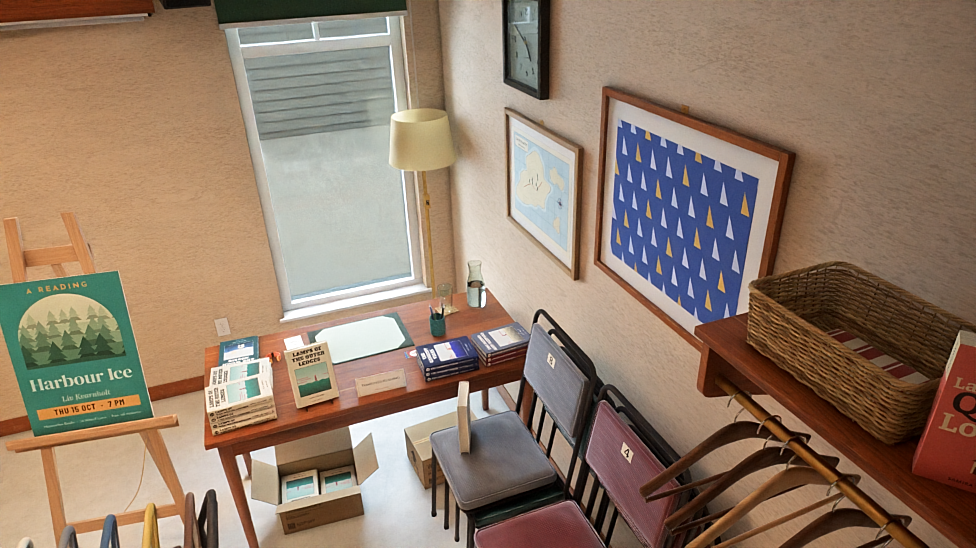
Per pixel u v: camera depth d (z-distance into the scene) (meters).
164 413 3.750
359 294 4.147
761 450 1.264
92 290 2.342
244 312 3.827
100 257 3.405
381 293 4.166
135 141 3.231
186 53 3.148
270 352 2.939
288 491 3.032
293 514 2.919
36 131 3.061
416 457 3.178
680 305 1.894
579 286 2.529
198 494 3.192
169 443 3.524
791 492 1.619
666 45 1.736
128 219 3.375
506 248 3.227
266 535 2.959
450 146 3.489
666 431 2.128
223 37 3.176
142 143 3.246
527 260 2.993
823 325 1.293
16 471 3.371
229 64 3.237
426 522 2.996
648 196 1.939
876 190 1.231
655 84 1.815
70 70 3.007
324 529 2.979
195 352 3.822
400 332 3.046
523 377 2.521
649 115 1.854
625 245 2.120
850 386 1.030
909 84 1.130
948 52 1.058
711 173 1.650
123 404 2.467
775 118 1.430
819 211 1.367
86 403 2.436
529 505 2.240
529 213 2.832
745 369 1.198
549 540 1.979
